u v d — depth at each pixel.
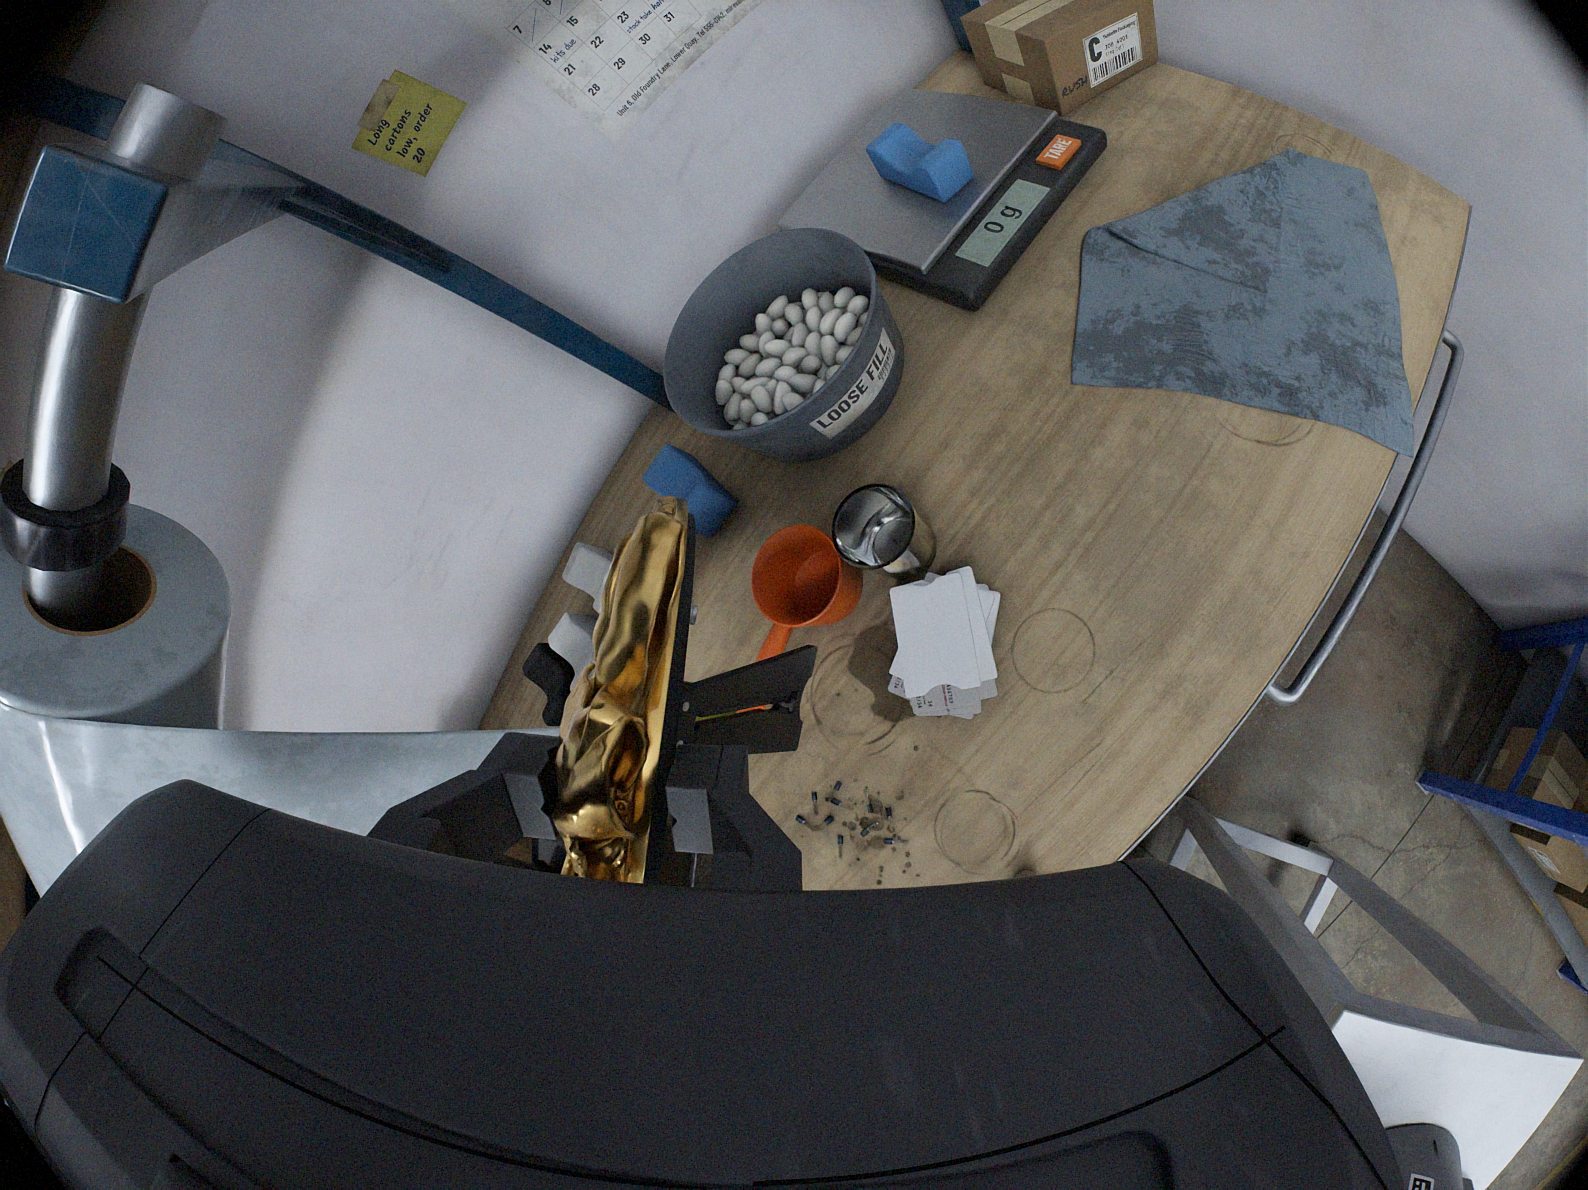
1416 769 0.691
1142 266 0.370
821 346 0.481
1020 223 0.397
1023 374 0.422
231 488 0.325
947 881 0.403
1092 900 0.059
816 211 0.500
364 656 0.549
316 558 0.437
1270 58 0.268
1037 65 0.361
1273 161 0.279
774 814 0.489
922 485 0.457
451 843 0.084
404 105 0.238
